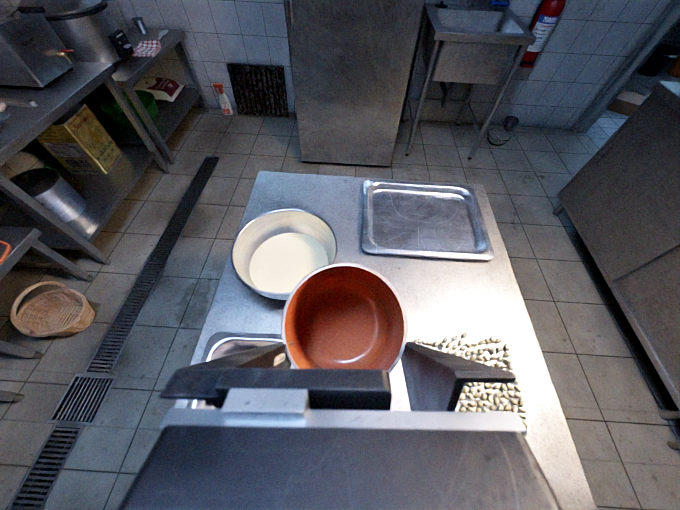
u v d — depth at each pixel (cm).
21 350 120.9
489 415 7.4
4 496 101.5
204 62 229.0
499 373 8.5
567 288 159.4
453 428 7.1
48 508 100.0
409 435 6.9
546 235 182.3
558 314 149.9
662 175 124.4
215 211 185.9
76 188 166.5
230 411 7.1
